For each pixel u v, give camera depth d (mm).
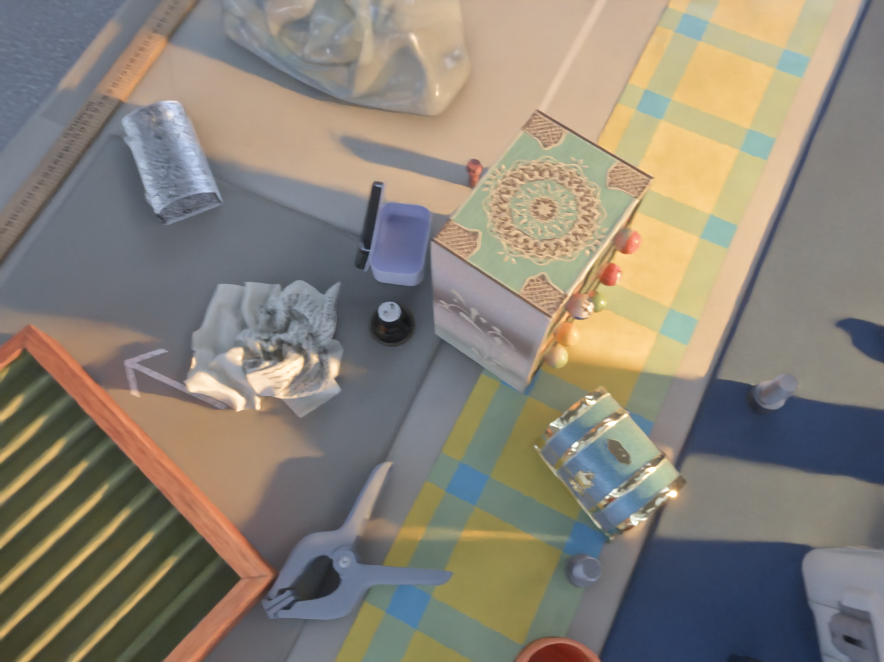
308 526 736
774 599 706
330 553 698
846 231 834
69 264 838
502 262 583
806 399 770
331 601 685
